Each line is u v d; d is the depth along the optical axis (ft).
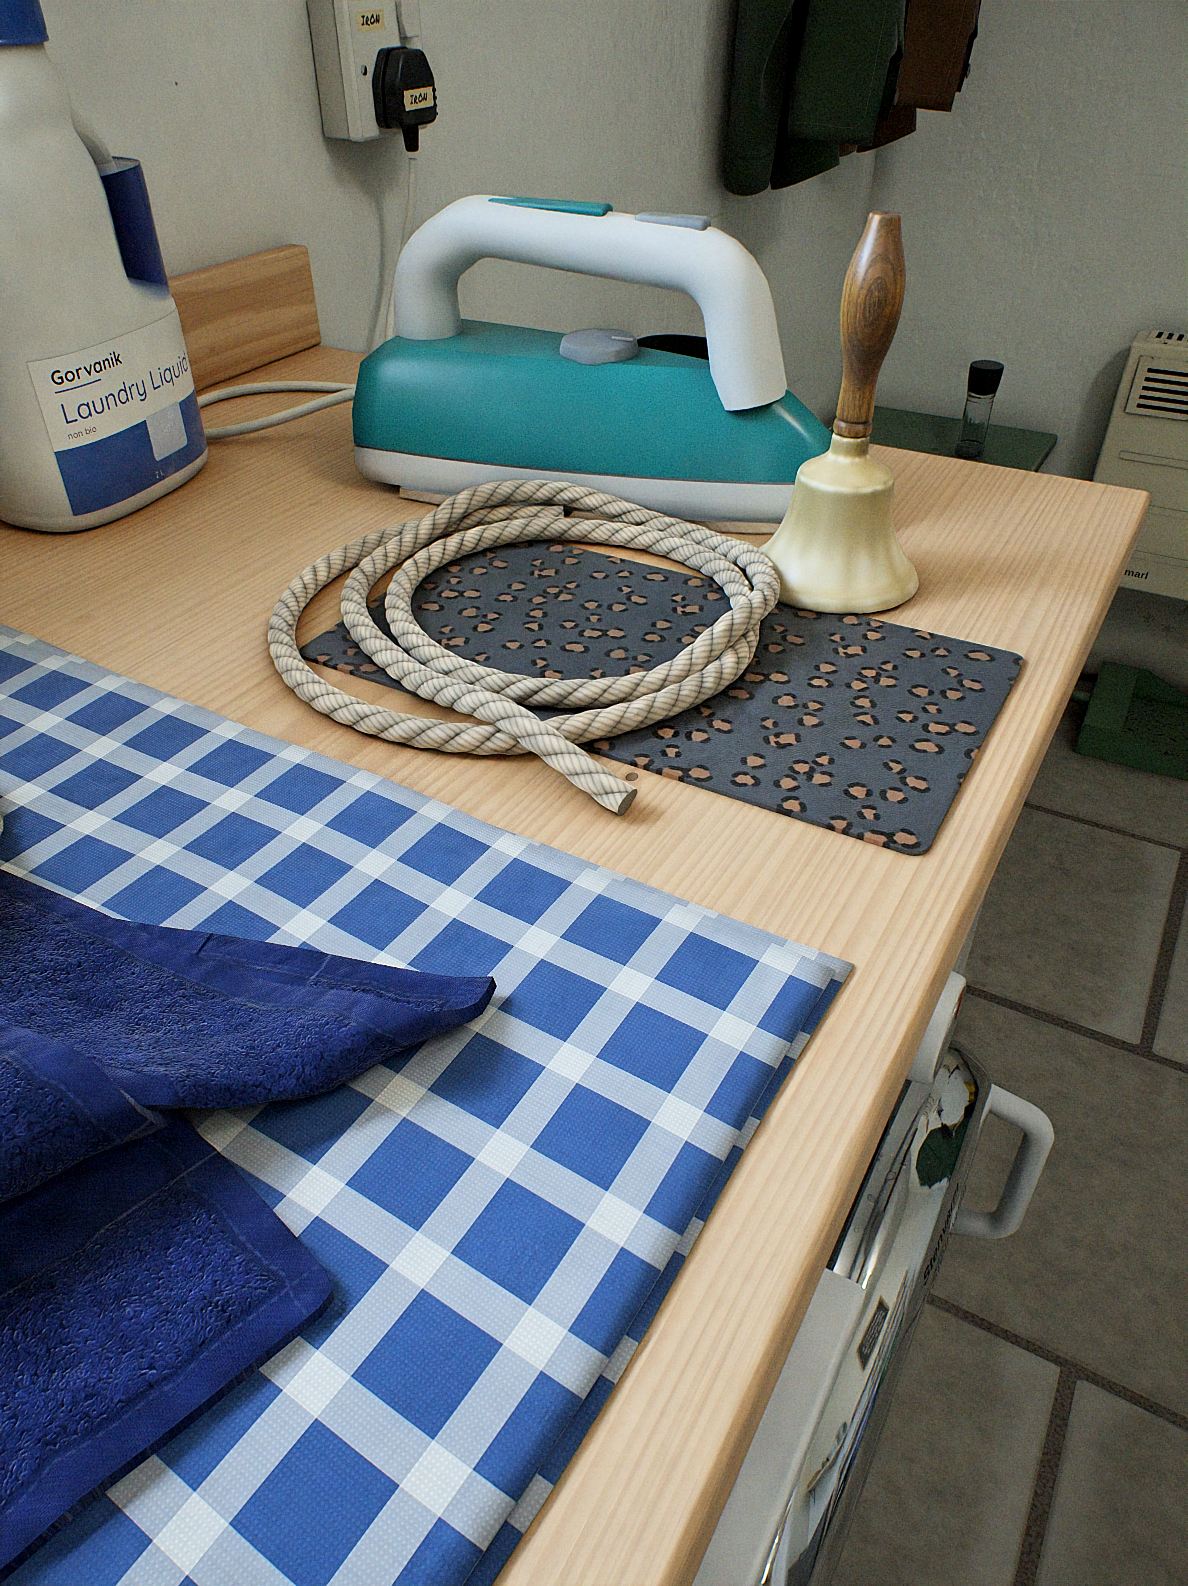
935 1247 1.797
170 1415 0.775
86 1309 0.836
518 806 1.348
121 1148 0.935
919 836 1.286
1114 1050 4.790
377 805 1.332
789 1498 1.189
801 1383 1.238
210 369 2.592
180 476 2.113
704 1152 0.949
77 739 1.450
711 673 1.501
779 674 1.570
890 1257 1.736
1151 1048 4.811
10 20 1.646
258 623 1.713
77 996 1.049
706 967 1.119
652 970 1.116
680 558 1.843
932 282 6.401
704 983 1.102
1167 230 5.737
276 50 2.576
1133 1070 4.706
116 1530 0.734
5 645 1.640
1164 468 5.996
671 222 1.781
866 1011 1.087
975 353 6.484
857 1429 1.637
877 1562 3.305
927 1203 1.809
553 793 1.368
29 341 1.776
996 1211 2.738
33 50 1.696
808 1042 1.058
